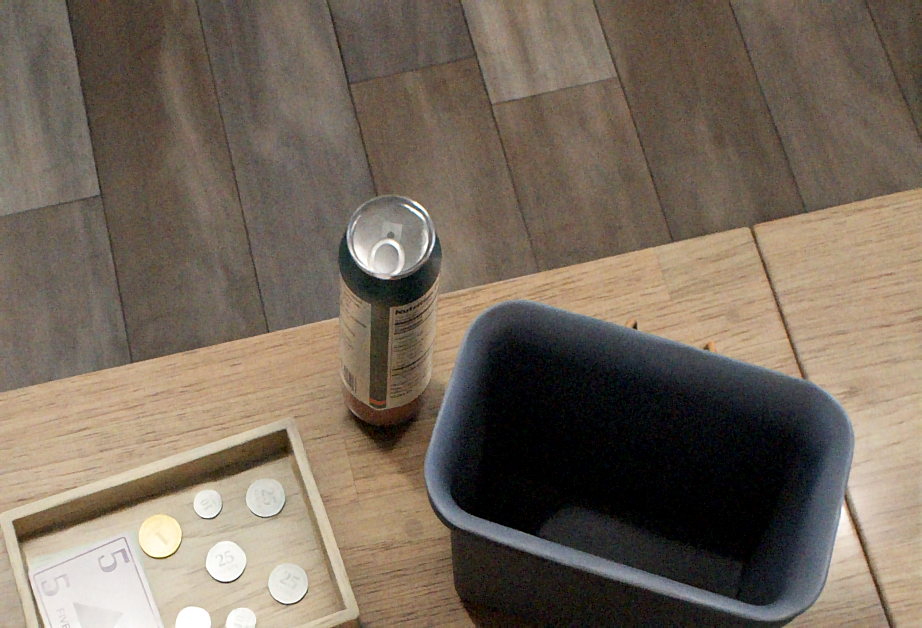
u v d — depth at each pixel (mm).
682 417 897
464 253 2121
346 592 955
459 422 873
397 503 1002
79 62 2260
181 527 997
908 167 2135
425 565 987
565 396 918
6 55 2271
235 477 1007
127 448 1024
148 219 2163
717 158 2154
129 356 2091
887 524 981
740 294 1042
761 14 2233
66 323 2113
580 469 969
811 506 850
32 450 1027
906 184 2126
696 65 2208
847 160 2143
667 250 1056
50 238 2160
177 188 2179
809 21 2225
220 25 2271
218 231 2152
